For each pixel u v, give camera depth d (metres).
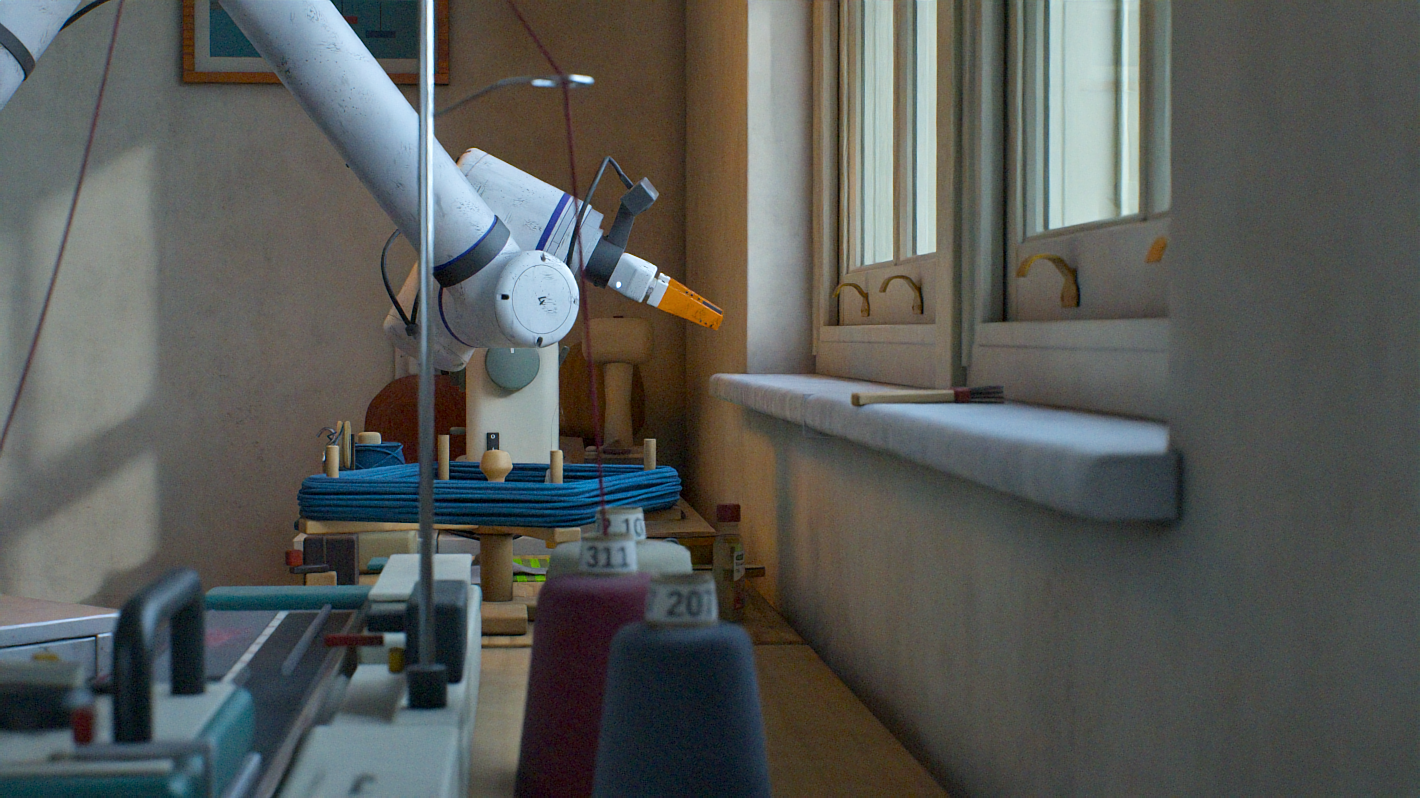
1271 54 0.842
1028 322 1.626
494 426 2.856
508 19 3.732
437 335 2.340
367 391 3.728
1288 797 0.826
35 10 2.087
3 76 2.077
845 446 1.939
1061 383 1.527
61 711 0.931
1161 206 1.405
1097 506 0.952
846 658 1.936
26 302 3.676
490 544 2.162
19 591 3.687
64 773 0.848
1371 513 0.745
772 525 2.494
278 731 1.237
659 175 3.761
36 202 3.673
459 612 1.284
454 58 3.726
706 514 3.361
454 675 1.284
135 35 3.680
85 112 3.676
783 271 2.777
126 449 3.696
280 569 3.723
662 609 0.994
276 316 3.712
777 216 2.775
